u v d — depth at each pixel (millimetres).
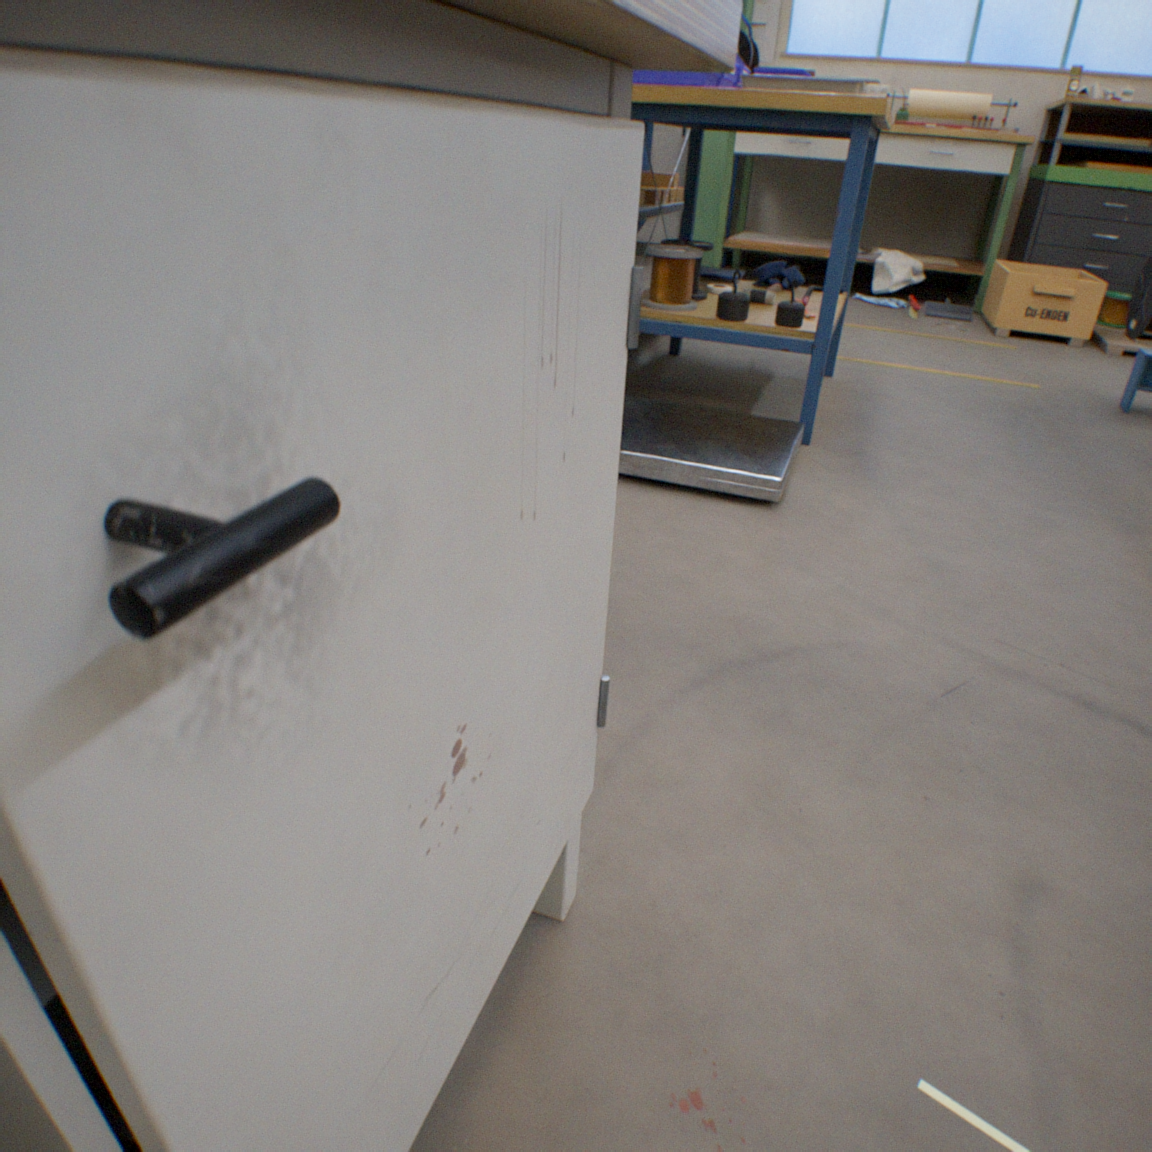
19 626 153
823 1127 649
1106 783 1037
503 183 304
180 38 183
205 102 167
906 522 1755
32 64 131
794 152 4219
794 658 1264
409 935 377
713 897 854
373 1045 363
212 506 197
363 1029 349
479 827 440
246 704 226
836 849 921
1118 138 3829
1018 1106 667
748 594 1437
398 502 283
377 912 338
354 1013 337
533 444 393
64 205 143
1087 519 1829
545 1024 719
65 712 168
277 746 245
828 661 1261
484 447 340
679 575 1486
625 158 429
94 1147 231
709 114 1889
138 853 197
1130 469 2162
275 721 241
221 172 176
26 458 147
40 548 154
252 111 180
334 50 233
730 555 1569
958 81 4458
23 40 149
